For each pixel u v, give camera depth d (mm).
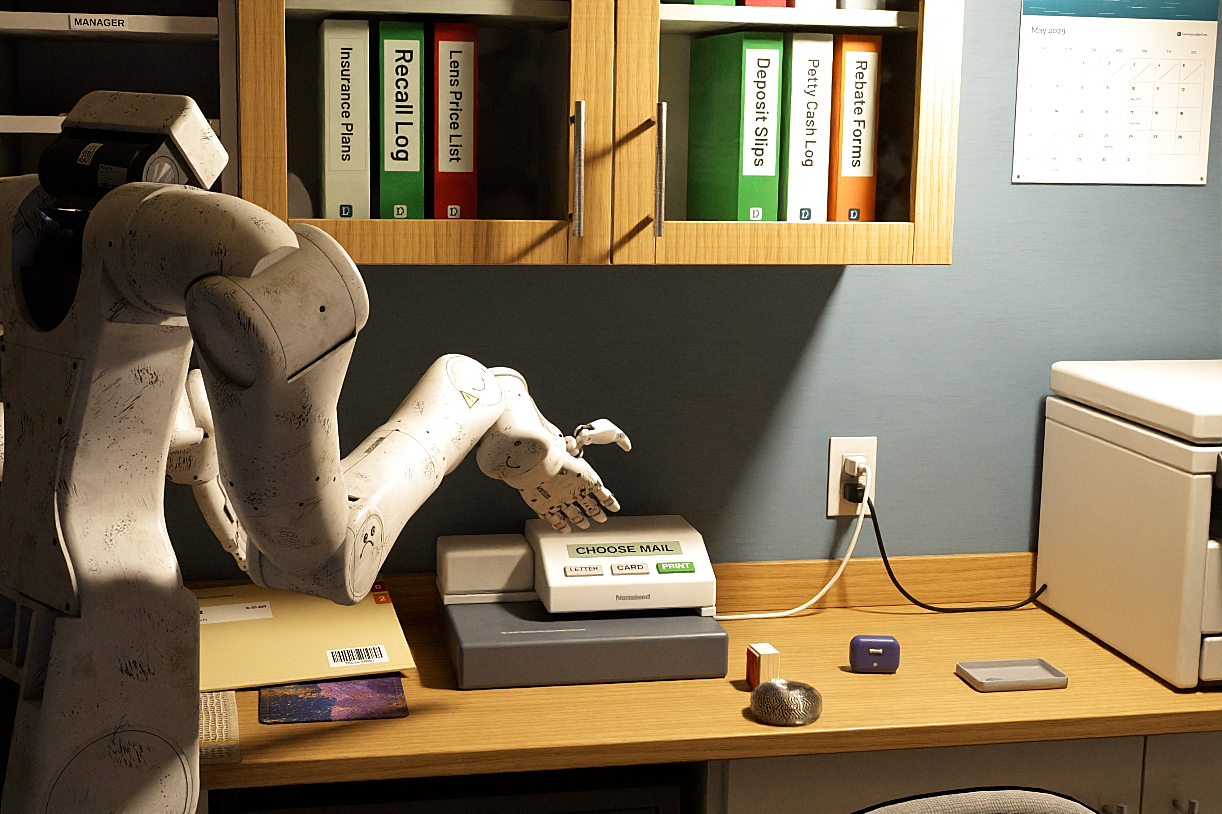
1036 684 2125
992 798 1371
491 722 1980
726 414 2412
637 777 2008
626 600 2182
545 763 1914
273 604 2241
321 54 2027
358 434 2314
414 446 1575
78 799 1360
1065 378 2399
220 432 1295
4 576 1429
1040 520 2483
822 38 2051
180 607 1402
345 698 2046
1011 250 2457
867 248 2045
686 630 2146
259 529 1346
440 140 1982
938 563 2494
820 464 2452
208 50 2184
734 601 2441
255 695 2058
